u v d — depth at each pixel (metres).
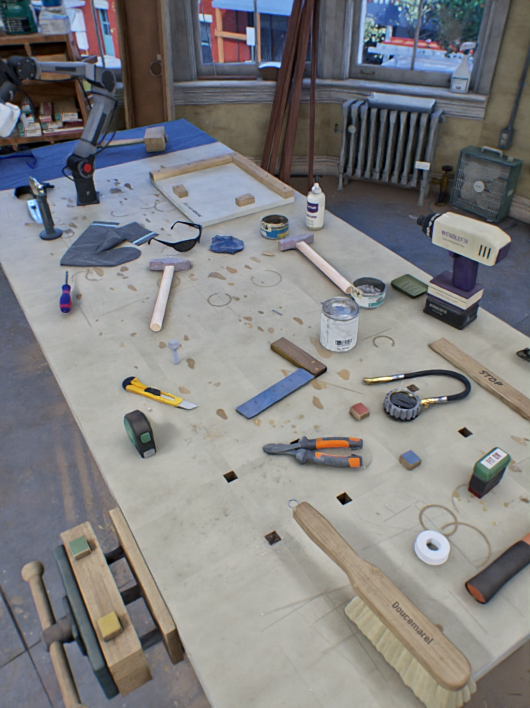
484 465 0.972
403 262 1.631
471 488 1.017
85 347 1.366
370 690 0.781
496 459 0.981
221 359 1.321
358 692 0.779
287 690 0.783
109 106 1.881
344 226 1.806
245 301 1.499
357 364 1.296
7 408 2.431
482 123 3.582
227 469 1.074
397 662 0.790
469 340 1.354
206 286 1.559
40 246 1.749
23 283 1.590
